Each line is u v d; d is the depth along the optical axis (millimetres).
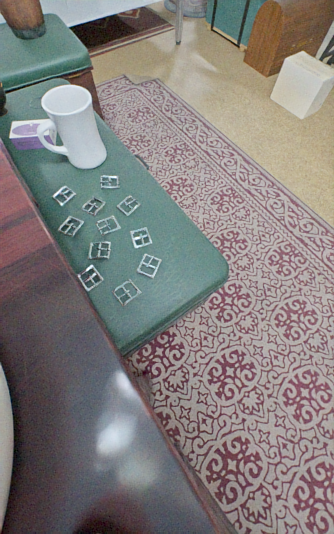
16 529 129
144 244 398
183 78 1379
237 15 1424
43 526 130
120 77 1361
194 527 131
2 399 129
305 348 737
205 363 713
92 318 179
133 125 1181
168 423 646
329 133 1192
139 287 375
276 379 698
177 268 391
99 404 155
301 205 982
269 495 586
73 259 392
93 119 412
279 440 634
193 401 670
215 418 653
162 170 1052
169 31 1622
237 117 1233
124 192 457
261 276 840
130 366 706
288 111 1263
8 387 158
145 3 1287
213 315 777
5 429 124
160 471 141
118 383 160
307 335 755
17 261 198
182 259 398
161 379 692
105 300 364
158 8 1774
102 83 1331
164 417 652
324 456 621
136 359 714
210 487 590
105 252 398
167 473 140
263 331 757
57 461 142
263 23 1258
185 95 1307
